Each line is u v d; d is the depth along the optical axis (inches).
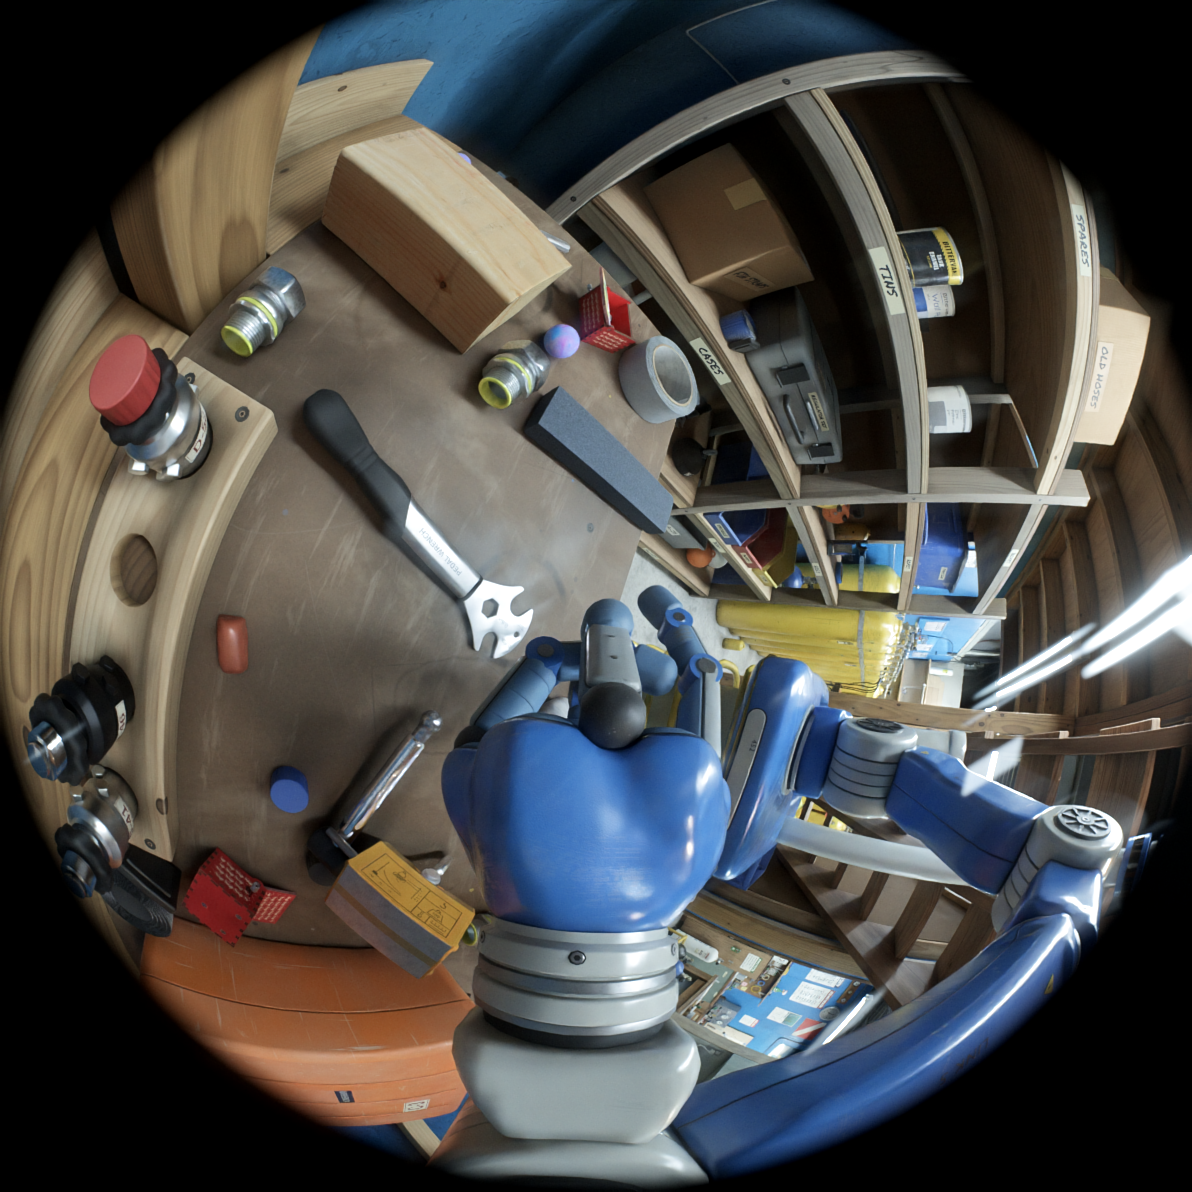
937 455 35.05
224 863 3.57
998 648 91.50
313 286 5.79
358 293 6.91
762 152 12.80
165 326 2.53
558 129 15.52
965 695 160.46
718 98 4.85
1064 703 21.72
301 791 6.01
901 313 12.18
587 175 11.24
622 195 13.85
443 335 9.24
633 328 15.80
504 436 11.27
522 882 2.35
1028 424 14.91
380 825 8.08
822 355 27.36
